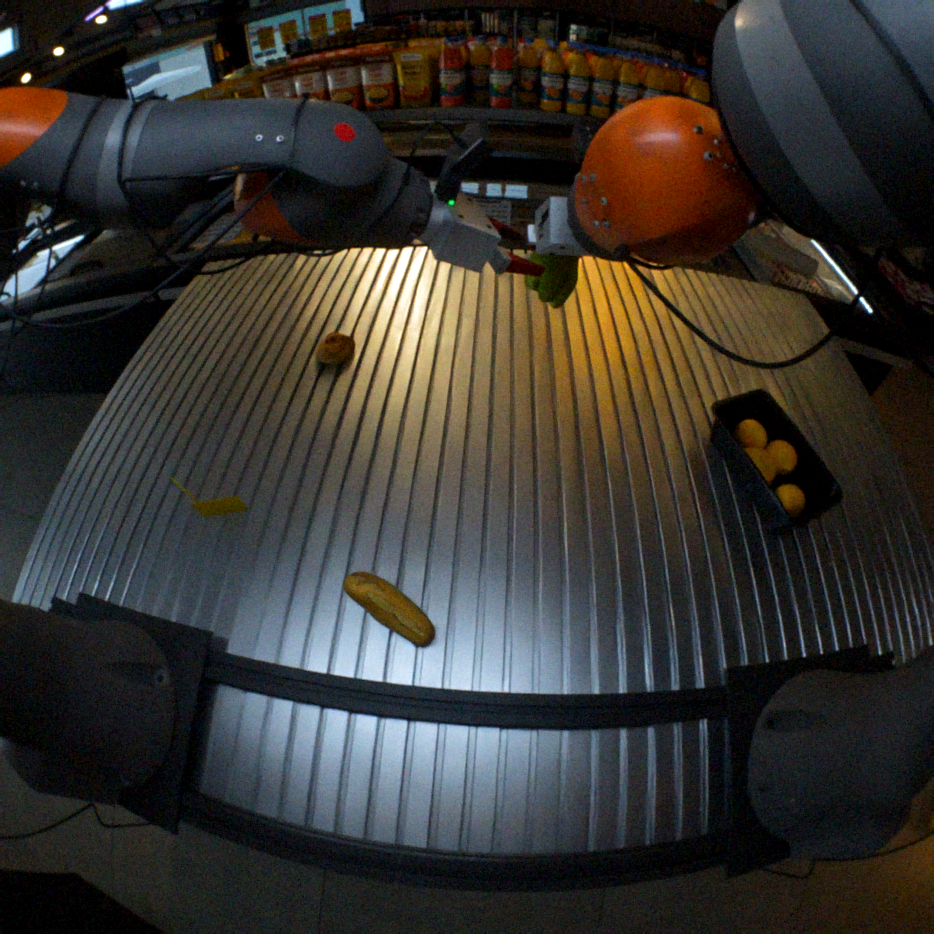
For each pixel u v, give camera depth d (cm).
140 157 24.3
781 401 76.4
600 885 31.4
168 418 76.0
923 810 60.9
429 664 51.1
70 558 57.8
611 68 113.8
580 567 58.3
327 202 34.1
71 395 210.4
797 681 40.5
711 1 545.2
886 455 68.0
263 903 80.2
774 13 6.5
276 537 61.4
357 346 85.5
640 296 95.8
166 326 94.8
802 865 73.5
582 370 80.5
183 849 87.2
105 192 24.6
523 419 73.6
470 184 175.0
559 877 33.0
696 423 72.9
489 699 45.0
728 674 44.1
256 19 804.4
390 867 34.1
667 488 65.2
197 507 60.6
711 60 711.0
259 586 56.9
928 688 18.9
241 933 70.4
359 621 54.3
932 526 145.7
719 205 20.7
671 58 460.4
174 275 29.1
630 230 25.4
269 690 45.1
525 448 70.1
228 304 98.0
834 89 6.6
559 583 57.0
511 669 50.6
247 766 42.5
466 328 88.0
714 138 19.0
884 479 65.0
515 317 90.1
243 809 38.5
